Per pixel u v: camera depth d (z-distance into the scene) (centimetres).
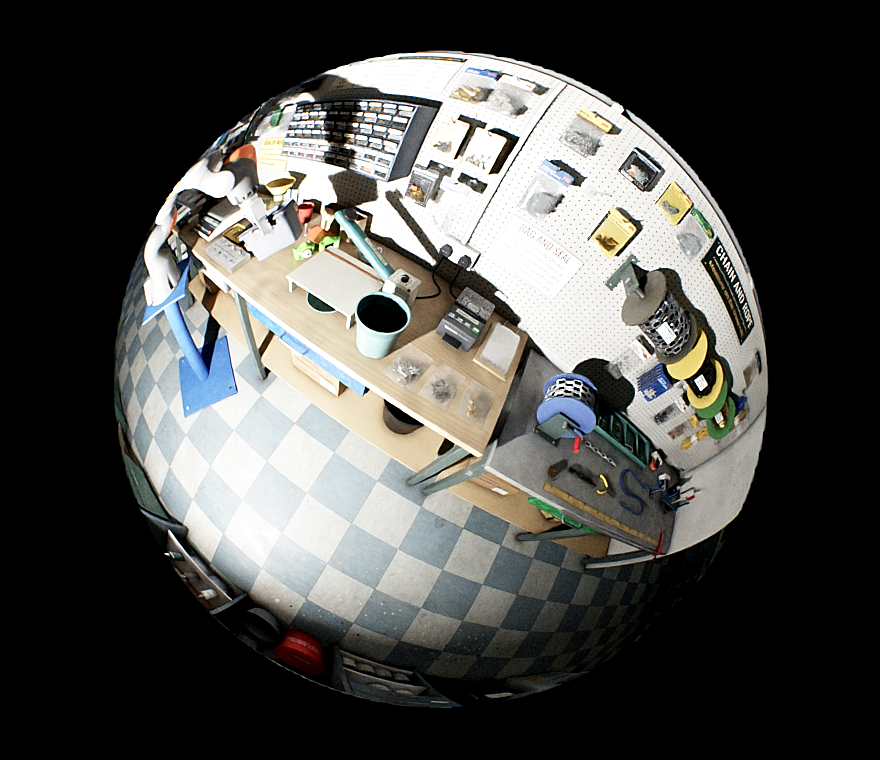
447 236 100.4
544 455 99.2
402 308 83.7
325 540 126.5
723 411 66.8
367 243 84.3
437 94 53.6
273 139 79.1
